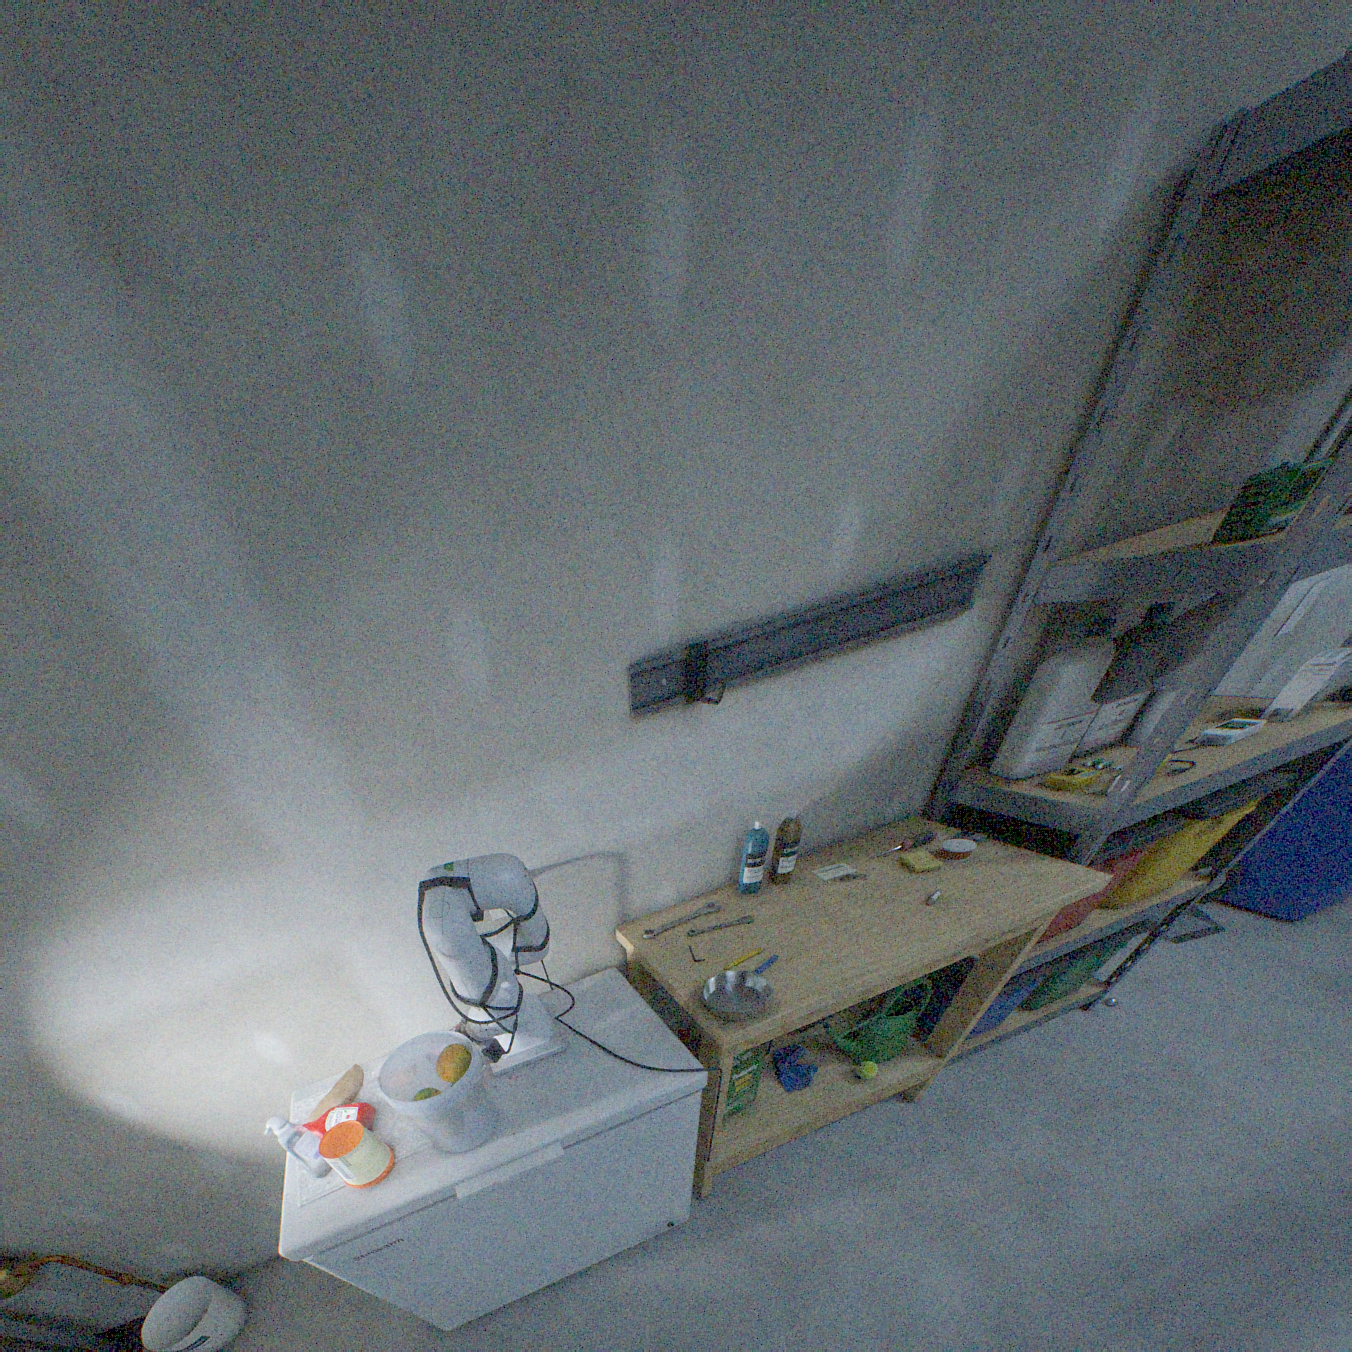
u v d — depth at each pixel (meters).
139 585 0.618
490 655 0.795
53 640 0.624
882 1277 1.382
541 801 0.990
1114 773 1.137
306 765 0.809
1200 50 0.625
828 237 0.623
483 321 0.574
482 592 0.739
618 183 0.544
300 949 1.024
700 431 0.703
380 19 0.444
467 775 0.907
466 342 0.580
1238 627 0.792
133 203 0.461
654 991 1.528
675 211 0.569
